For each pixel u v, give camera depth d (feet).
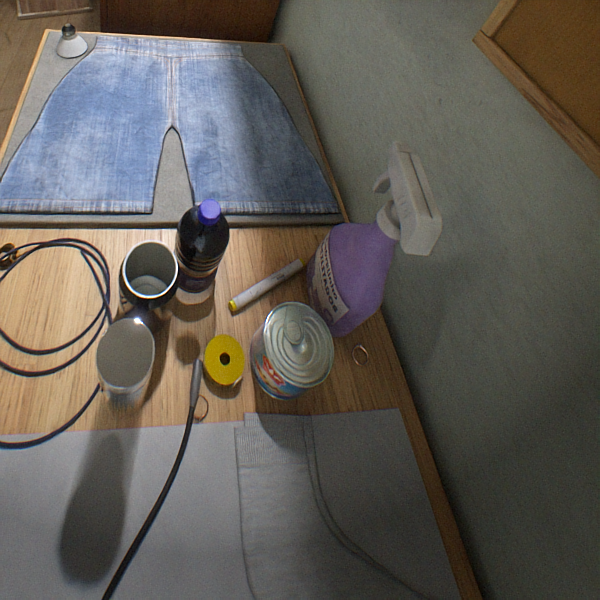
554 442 1.004
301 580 1.072
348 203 2.125
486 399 1.215
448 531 1.188
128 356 1.038
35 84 2.365
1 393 1.318
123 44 2.716
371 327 1.617
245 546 1.113
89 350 1.443
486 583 1.150
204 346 1.498
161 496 1.167
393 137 1.779
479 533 1.192
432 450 1.414
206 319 1.569
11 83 5.837
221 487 1.209
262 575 1.072
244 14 3.322
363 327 1.614
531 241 1.115
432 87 1.554
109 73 2.493
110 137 2.122
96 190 1.875
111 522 1.125
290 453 1.279
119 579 1.038
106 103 2.301
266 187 2.004
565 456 0.974
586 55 0.966
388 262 1.327
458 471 1.293
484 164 1.292
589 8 0.966
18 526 1.096
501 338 1.183
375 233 1.307
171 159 2.083
